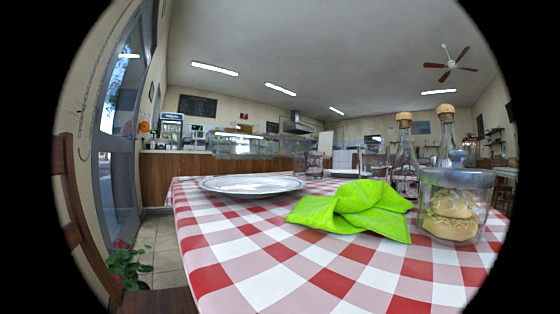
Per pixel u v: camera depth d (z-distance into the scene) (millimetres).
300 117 7000
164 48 1641
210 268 77
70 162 103
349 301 52
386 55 2180
